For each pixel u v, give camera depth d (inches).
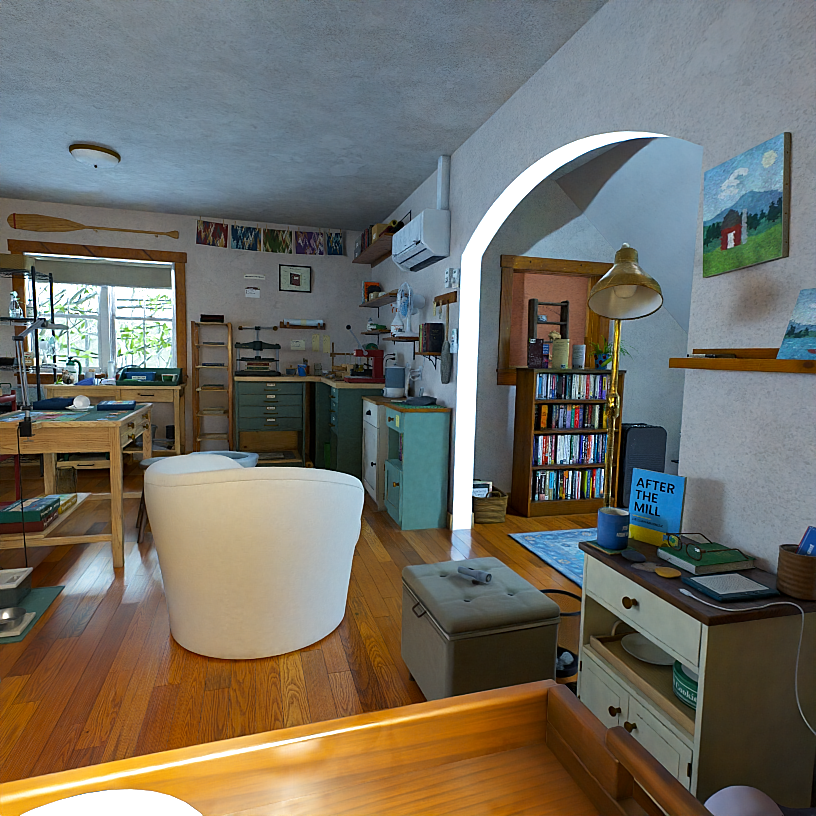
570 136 87.90
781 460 53.30
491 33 87.08
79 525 136.75
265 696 70.87
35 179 170.37
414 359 171.67
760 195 54.42
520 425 155.09
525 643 62.83
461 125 121.66
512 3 79.70
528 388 150.53
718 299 60.29
